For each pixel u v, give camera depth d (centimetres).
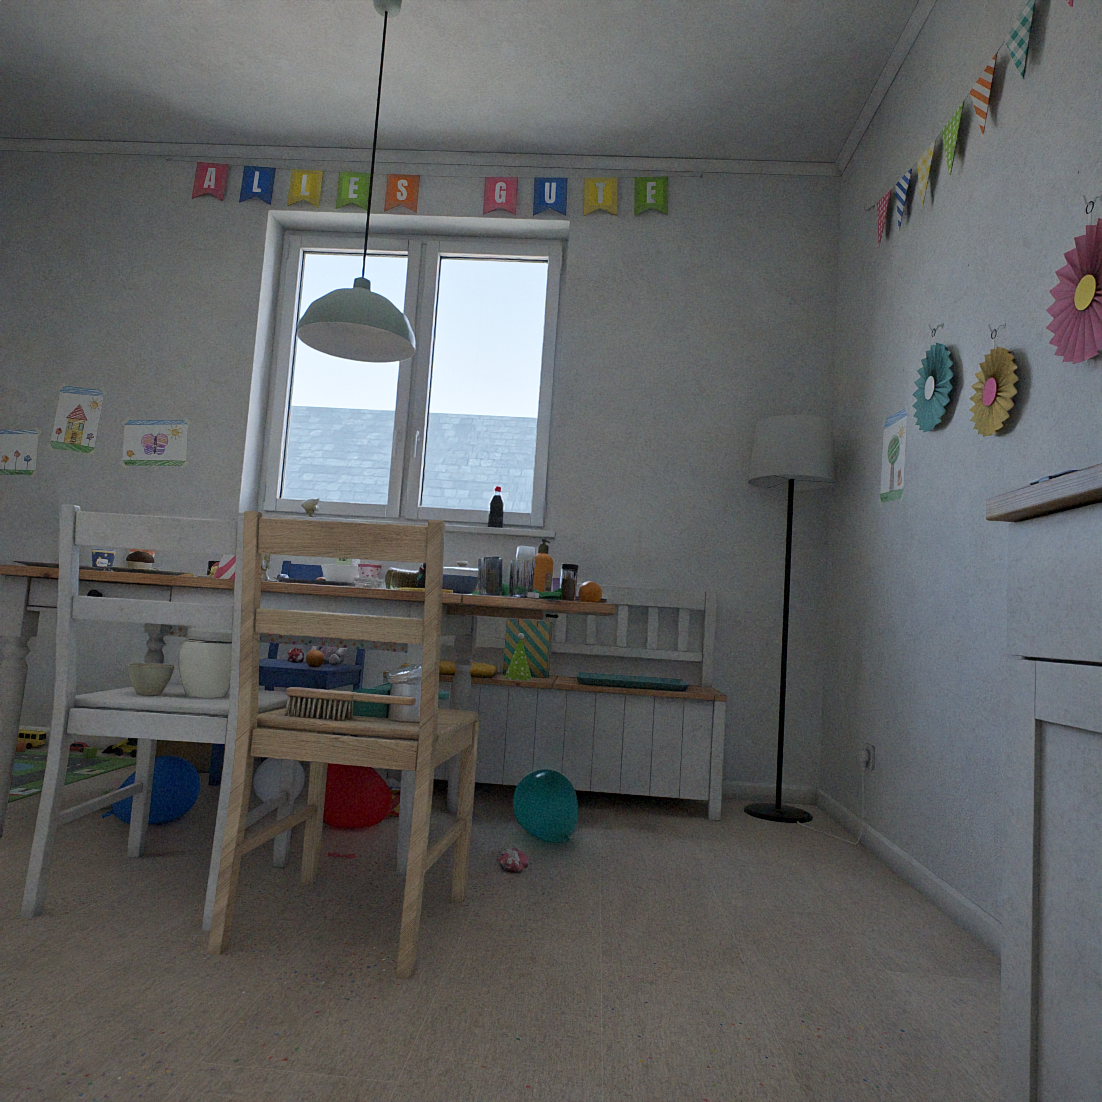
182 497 353.0
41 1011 129.4
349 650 342.9
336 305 240.8
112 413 358.3
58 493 356.3
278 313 376.5
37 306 364.8
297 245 376.7
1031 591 97.6
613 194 351.6
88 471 356.5
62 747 171.6
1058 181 174.4
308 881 195.0
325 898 187.2
